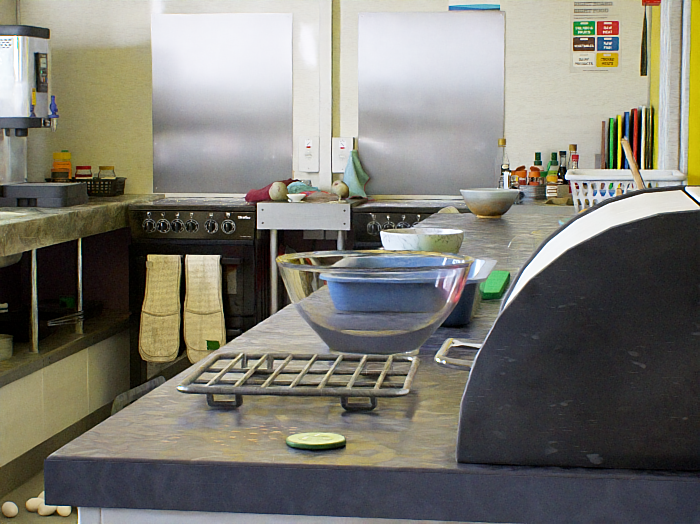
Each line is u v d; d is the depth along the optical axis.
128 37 6.773
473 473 1.136
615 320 1.130
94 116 6.826
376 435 1.257
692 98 3.819
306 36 6.660
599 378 1.136
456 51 6.568
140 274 6.222
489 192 3.812
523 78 6.544
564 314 1.135
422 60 6.592
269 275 6.424
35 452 5.572
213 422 1.309
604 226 1.227
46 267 6.923
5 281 6.752
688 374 1.126
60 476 1.180
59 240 5.468
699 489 1.112
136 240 6.235
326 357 1.546
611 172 3.954
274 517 1.179
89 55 6.805
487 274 1.933
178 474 1.167
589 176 3.601
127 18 6.766
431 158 6.623
